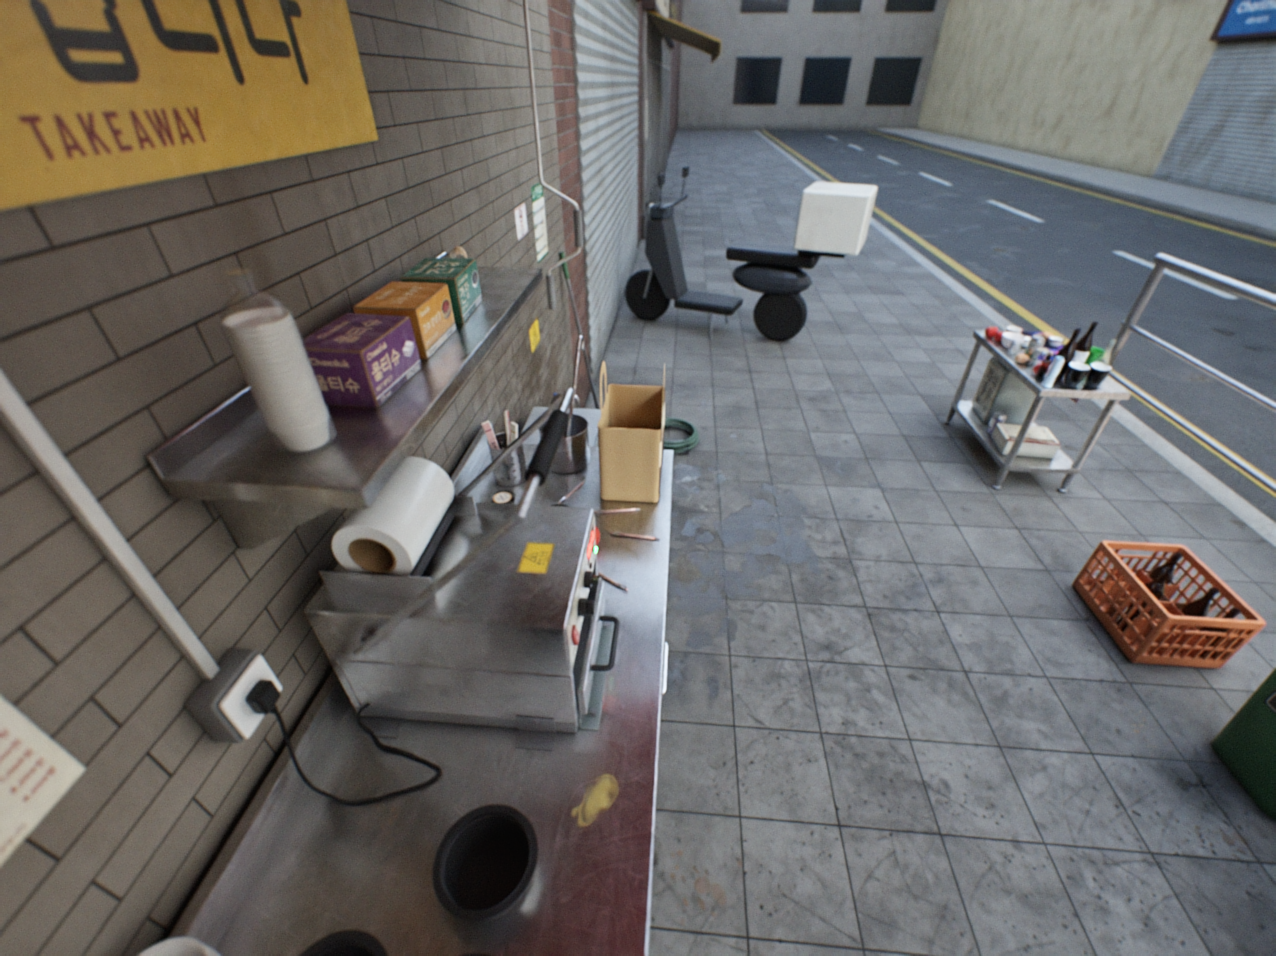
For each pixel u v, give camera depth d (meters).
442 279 1.074
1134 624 2.142
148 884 0.703
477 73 1.639
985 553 2.655
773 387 4.093
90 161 0.586
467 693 0.967
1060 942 1.454
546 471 0.760
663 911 1.506
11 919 0.555
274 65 0.837
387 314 0.935
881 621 2.318
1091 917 1.498
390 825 0.893
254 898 0.813
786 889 1.548
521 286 1.334
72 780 0.603
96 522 0.603
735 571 2.553
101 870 0.643
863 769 1.819
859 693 2.045
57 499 0.577
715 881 1.563
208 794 0.790
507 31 1.881
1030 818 1.699
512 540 1.000
